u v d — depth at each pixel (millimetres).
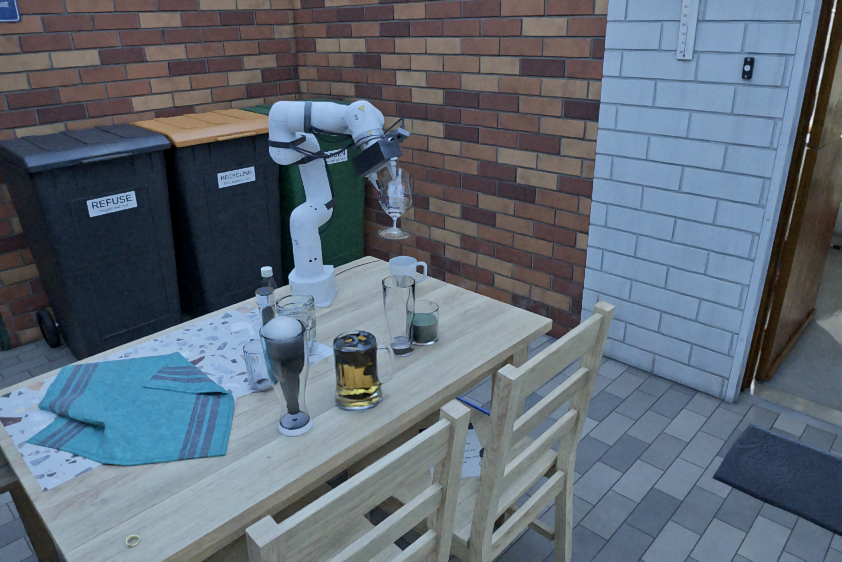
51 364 2850
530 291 3029
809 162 2197
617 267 2637
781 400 2453
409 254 3578
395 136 1439
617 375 2674
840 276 3643
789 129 2008
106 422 1163
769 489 1981
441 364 1420
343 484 814
